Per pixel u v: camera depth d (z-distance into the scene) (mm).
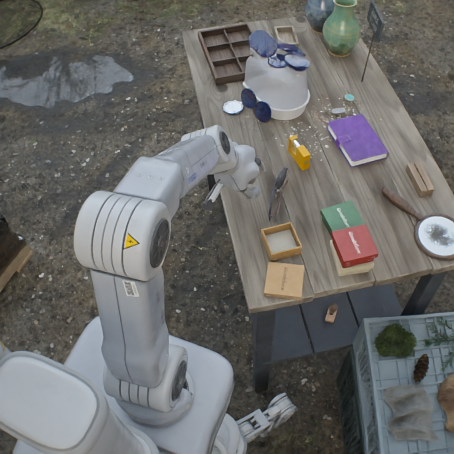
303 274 1110
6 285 2008
